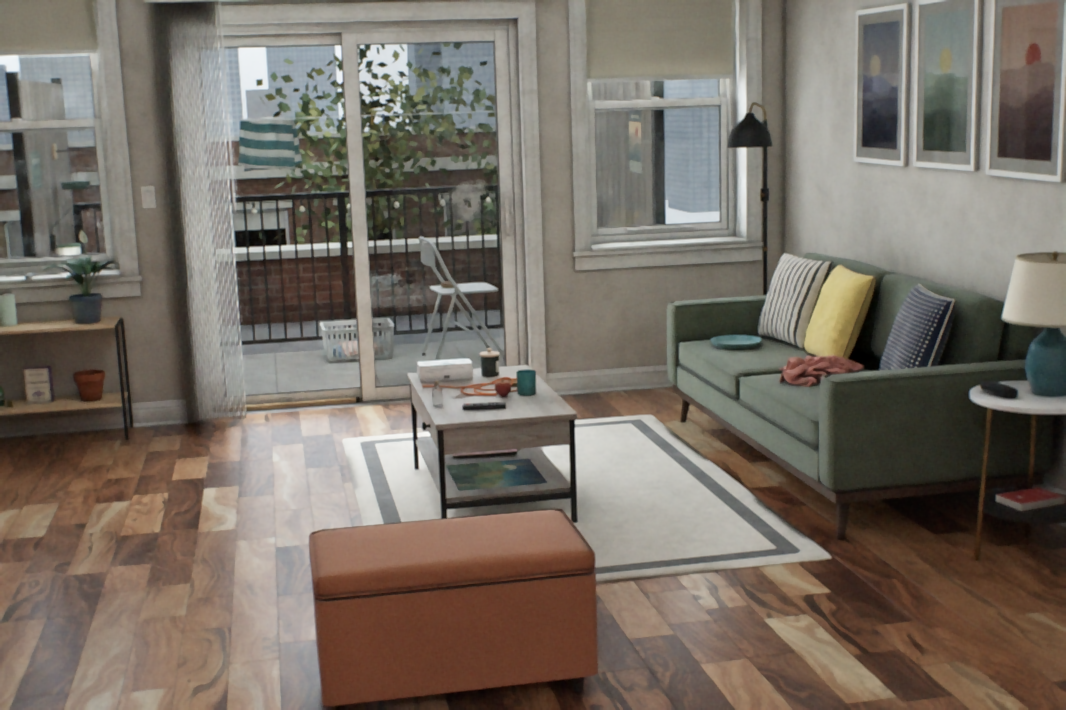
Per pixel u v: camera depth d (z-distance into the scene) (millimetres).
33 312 6836
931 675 3758
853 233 6661
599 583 4556
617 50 7309
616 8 7268
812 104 7046
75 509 5601
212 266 6930
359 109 7096
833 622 4156
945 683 3705
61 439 6815
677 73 7398
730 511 5283
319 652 3528
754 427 5572
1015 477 4980
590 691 3730
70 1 6714
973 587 4406
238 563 4872
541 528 3816
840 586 4455
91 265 6751
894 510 5237
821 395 4835
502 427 5077
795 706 3597
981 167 5425
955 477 4903
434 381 5773
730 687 3726
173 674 3930
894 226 6218
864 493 4867
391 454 6306
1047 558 4651
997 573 4525
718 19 7389
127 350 6964
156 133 6794
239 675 3909
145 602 4514
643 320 7492
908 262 6106
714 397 6059
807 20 7033
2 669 4002
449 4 6947
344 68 7042
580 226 7307
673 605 4338
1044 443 4946
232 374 6980
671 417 6863
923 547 4805
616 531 5084
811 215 7161
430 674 3588
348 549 3689
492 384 5681
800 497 5444
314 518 5376
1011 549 4754
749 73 7340
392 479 5886
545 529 3806
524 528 3820
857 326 5716
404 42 7079
